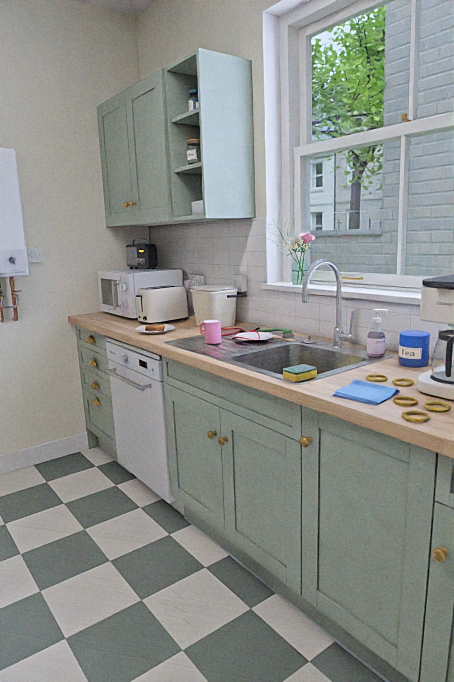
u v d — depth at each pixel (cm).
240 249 250.7
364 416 124.1
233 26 228.7
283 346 201.7
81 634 169.3
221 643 163.8
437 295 127.7
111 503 255.1
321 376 155.1
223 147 220.6
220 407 185.5
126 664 156.6
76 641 166.3
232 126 221.8
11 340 283.7
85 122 289.7
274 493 167.8
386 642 135.5
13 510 250.8
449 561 115.0
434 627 121.4
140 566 204.7
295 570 163.9
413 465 119.1
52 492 268.0
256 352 193.1
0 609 182.0
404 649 130.5
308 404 140.1
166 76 228.0
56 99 277.6
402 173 185.2
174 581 195.0
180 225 293.3
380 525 131.7
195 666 155.1
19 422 293.8
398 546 127.8
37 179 278.4
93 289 309.3
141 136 253.6
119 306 283.2
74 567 205.2
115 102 269.4
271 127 225.2
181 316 268.0
